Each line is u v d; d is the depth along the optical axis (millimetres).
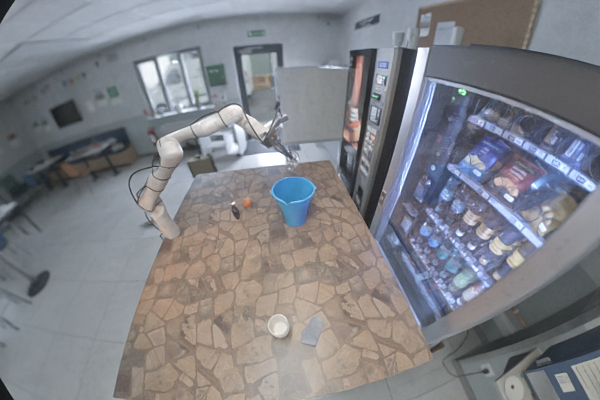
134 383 447
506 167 524
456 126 659
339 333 655
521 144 422
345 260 916
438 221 847
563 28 409
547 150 360
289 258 930
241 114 695
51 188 3132
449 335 567
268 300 762
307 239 1024
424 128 749
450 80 474
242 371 545
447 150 730
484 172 600
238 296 772
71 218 2320
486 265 631
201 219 1149
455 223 760
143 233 2140
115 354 1045
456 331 531
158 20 2021
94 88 2759
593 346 227
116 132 3478
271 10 2620
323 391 501
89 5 883
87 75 2539
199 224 1114
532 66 241
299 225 1089
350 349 607
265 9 2535
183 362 544
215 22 2717
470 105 577
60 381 711
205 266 884
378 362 564
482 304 435
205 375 521
